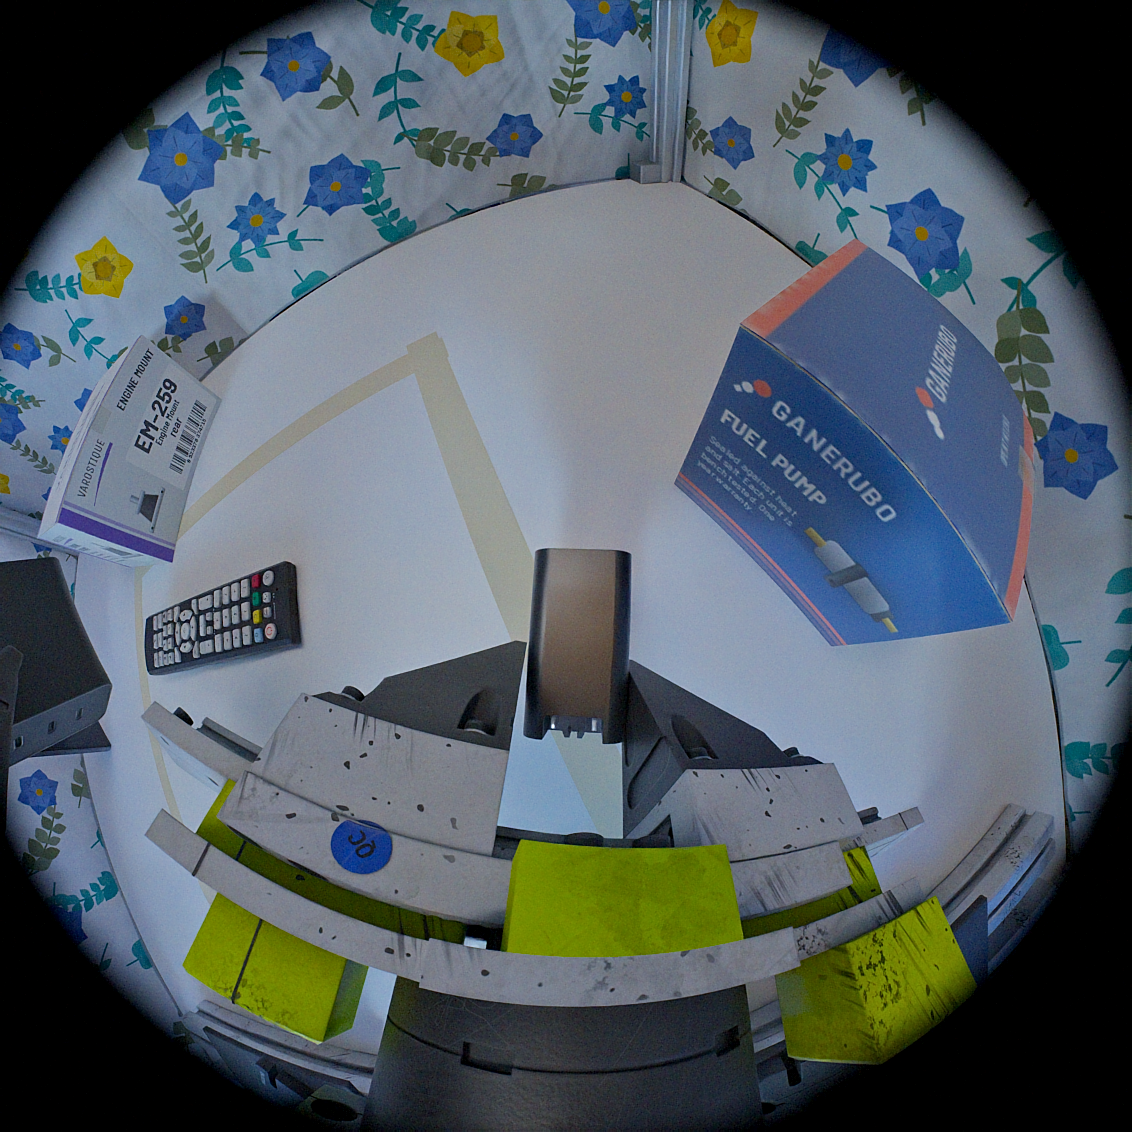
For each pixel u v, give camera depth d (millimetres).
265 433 229
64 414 158
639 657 159
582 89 157
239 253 194
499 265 241
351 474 203
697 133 191
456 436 198
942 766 112
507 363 208
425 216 265
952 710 120
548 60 122
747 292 206
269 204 166
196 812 160
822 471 89
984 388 61
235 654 170
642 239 234
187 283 177
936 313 71
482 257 248
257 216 170
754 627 154
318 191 185
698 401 186
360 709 62
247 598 177
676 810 58
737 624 156
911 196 82
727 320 200
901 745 124
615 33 95
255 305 258
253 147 106
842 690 139
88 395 173
